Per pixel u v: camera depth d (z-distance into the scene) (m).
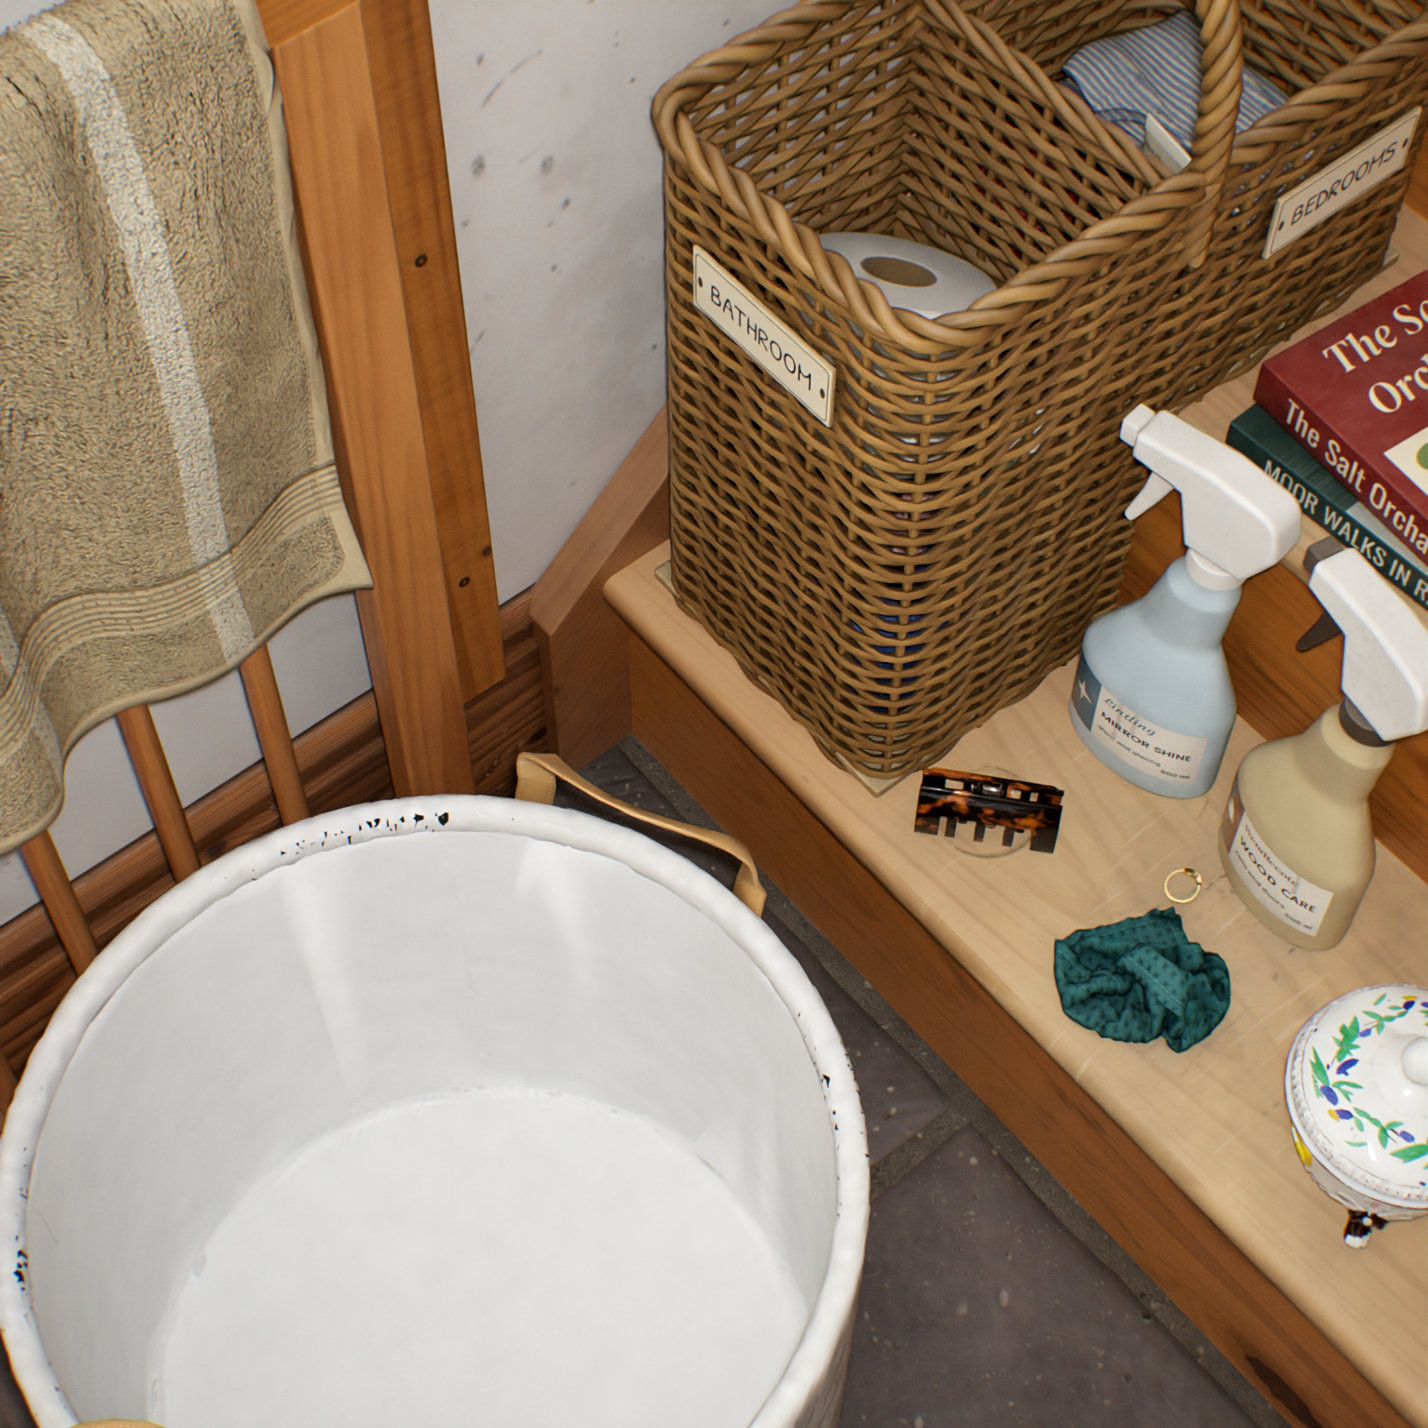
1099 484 1.361
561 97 1.257
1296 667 1.416
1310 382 1.313
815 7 1.248
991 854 1.440
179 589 1.151
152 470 1.078
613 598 1.543
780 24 1.245
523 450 1.449
